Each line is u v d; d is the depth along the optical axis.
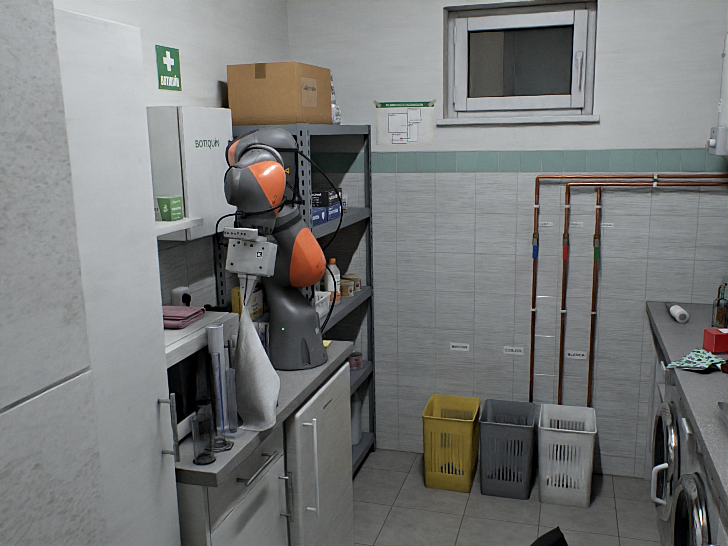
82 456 0.963
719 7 2.980
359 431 3.707
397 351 3.710
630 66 3.122
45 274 0.882
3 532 0.831
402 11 3.358
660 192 3.189
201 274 2.793
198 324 2.019
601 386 3.438
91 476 0.983
